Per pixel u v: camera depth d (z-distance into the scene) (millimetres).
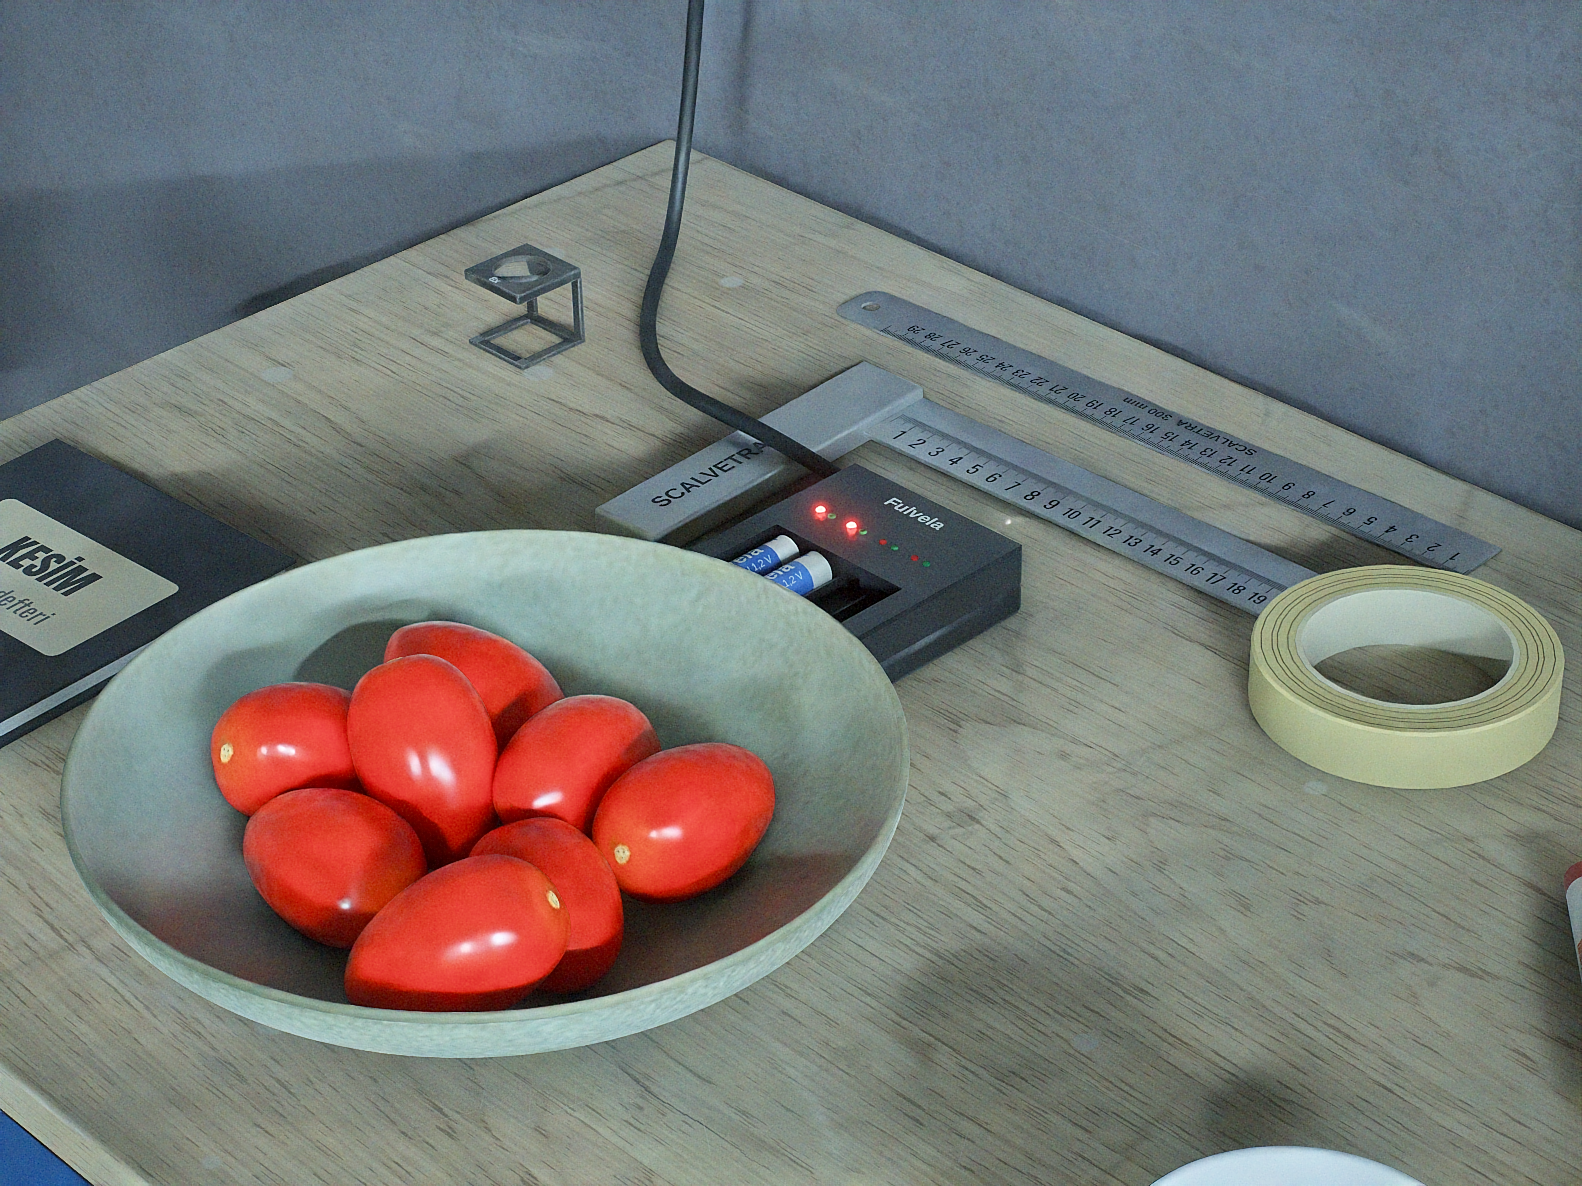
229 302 2083
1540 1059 1098
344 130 1920
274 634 1214
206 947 1090
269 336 1523
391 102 1876
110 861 1108
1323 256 1431
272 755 1128
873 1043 1111
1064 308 1533
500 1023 1011
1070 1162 1062
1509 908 1164
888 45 1572
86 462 1409
